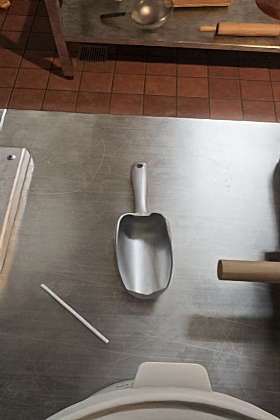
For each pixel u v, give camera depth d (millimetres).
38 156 450
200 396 170
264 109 1658
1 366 338
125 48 1820
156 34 1468
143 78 1726
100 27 1477
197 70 1763
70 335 353
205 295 375
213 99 1677
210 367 343
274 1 1564
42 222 408
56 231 404
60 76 1715
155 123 480
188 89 1702
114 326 358
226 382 338
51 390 330
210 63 1788
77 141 462
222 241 404
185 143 466
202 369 190
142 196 399
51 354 345
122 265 365
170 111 1635
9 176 410
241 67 1782
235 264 315
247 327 362
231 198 430
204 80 1732
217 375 340
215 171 448
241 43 1458
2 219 385
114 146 461
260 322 364
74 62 1762
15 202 406
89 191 429
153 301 371
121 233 391
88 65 1755
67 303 367
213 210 422
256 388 336
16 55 1773
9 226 392
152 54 1805
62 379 335
